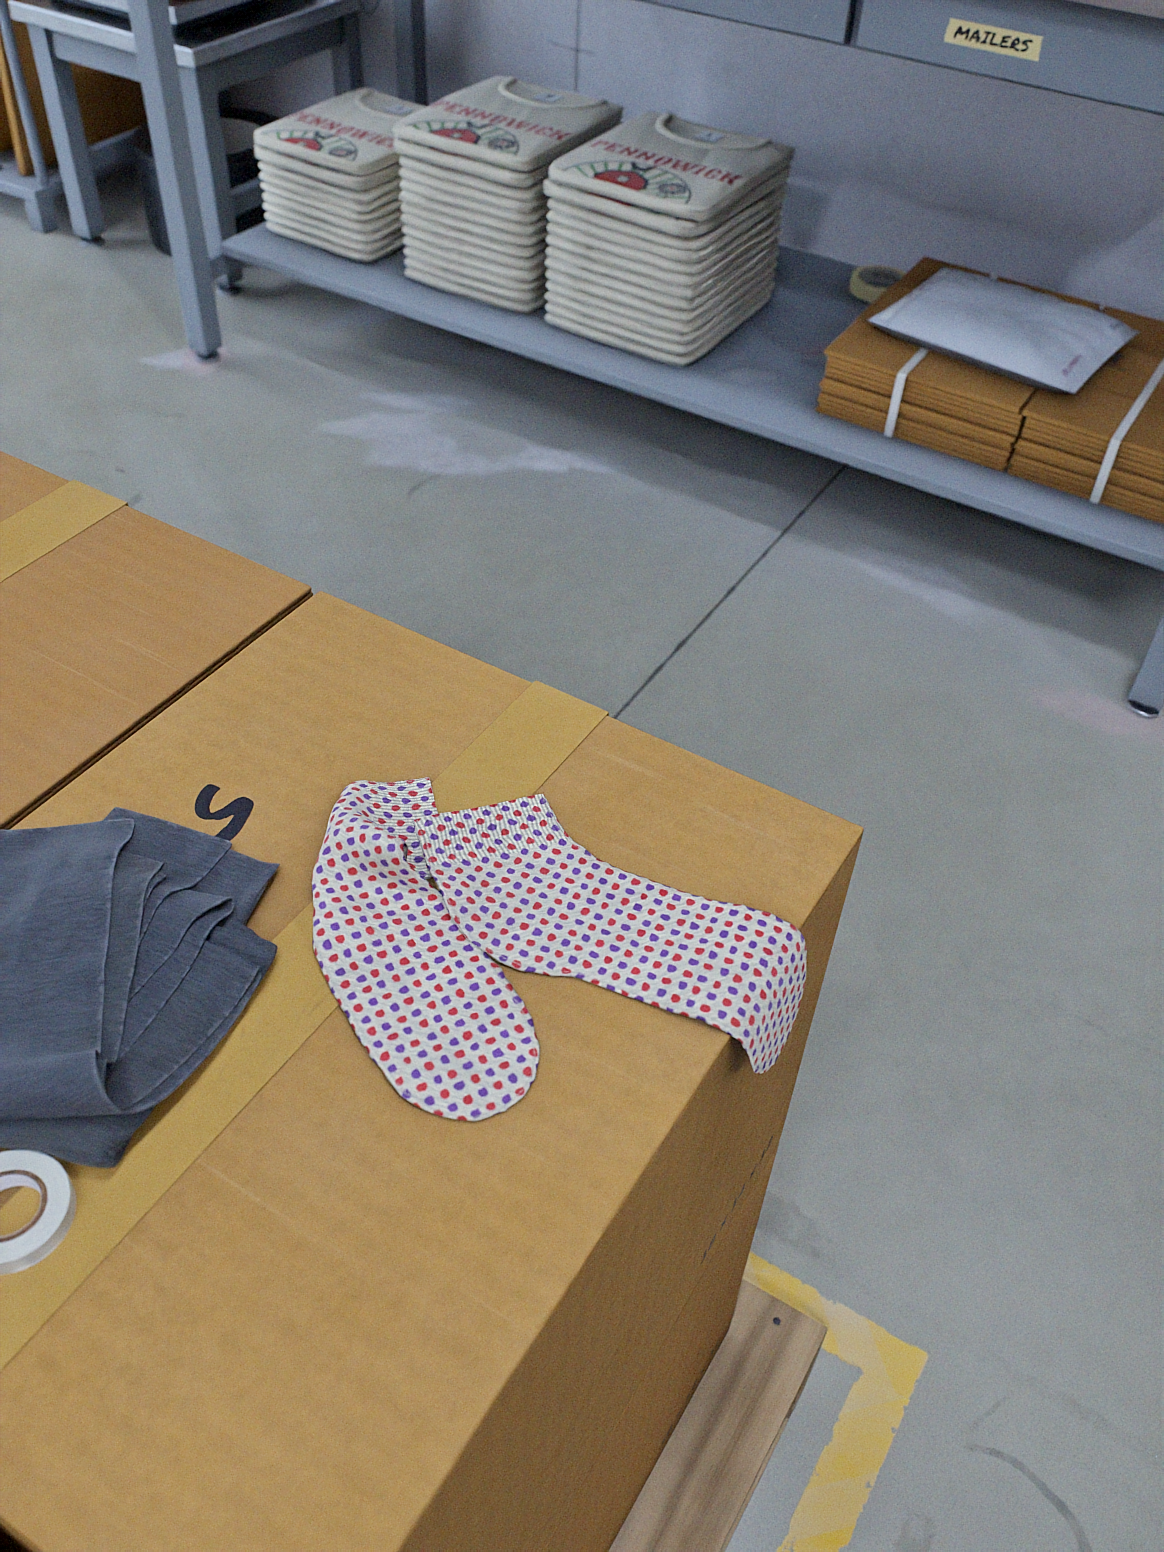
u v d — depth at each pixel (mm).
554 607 2006
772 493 2252
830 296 2340
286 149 2288
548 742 721
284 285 2731
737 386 2099
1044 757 1814
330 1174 537
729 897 649
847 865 686
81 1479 454
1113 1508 1144
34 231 2866
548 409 2420
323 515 2153
